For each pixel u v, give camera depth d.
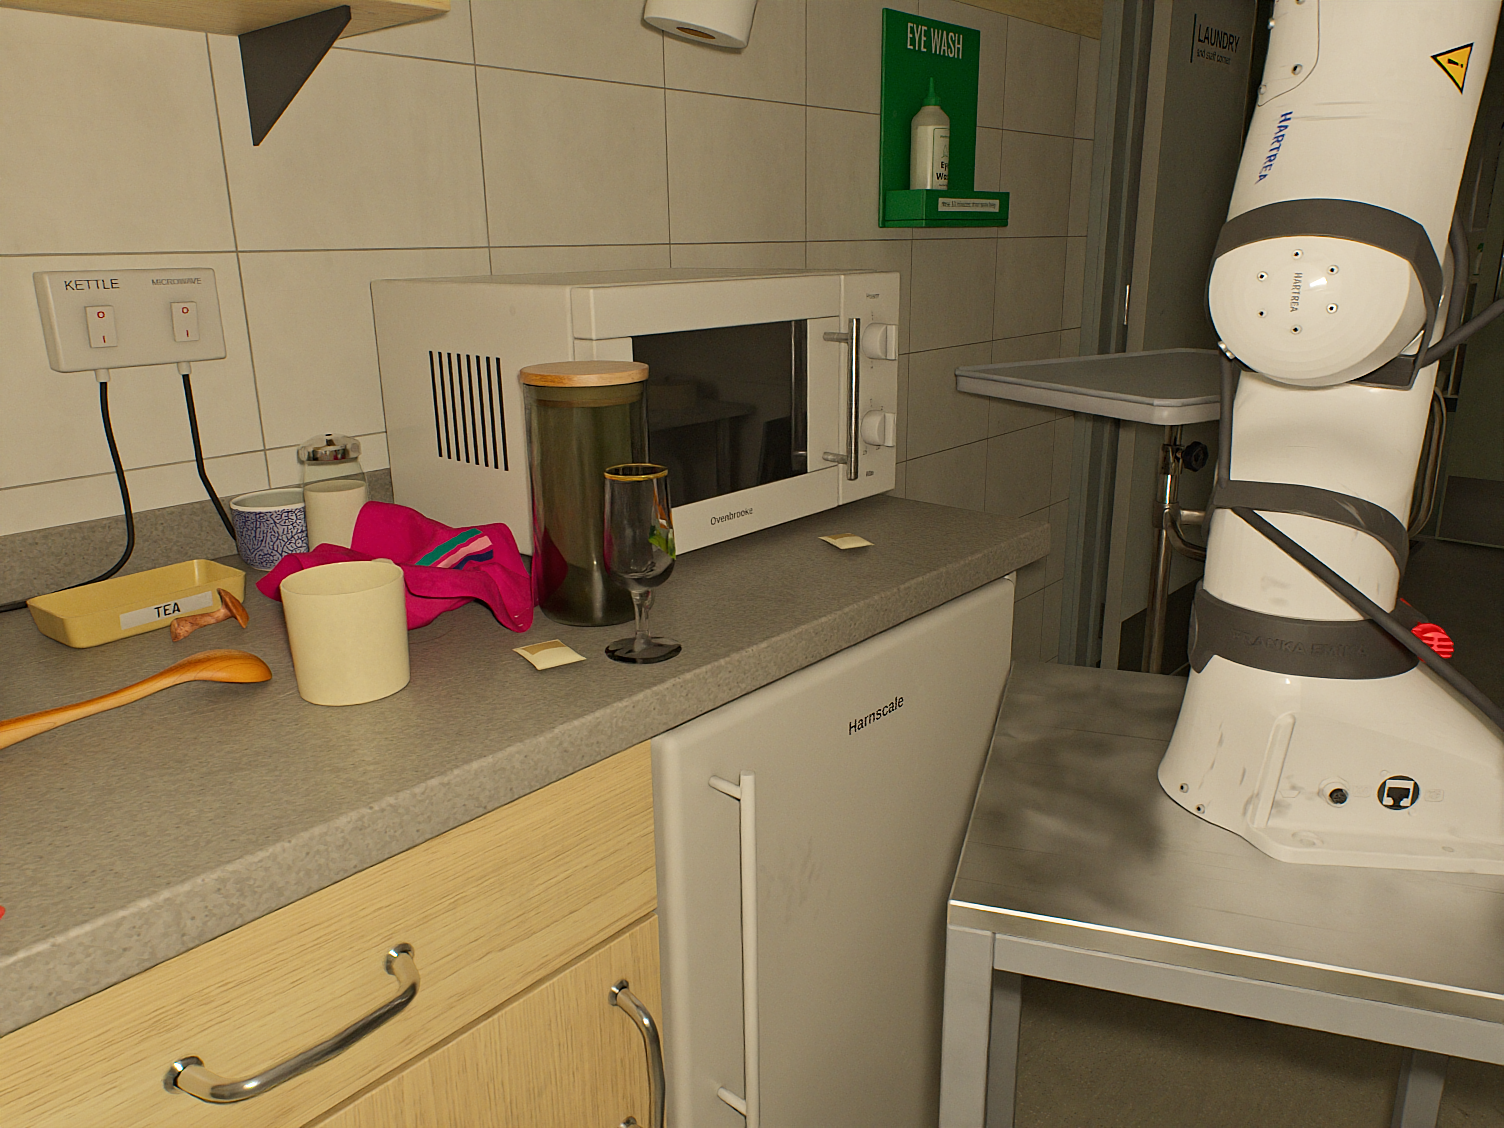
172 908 0.547
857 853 1.061
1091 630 2.724
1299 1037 1.711
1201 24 2.476
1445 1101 1.583
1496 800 0.652
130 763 0.679
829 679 0.974
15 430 0.980
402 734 0.713
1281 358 0.570
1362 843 0.658
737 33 1.105
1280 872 0.646
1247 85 2.725
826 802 1.005
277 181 1.111
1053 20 2.181
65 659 0.851
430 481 1.152
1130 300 2.552
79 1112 0.551
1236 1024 1.740
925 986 1.219
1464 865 0.643
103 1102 0.559
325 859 0.607
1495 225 4.045
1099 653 2.925
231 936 0.595
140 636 0.899
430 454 1.141
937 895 1.202
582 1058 0.822
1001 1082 1.068
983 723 1.212
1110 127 2.365
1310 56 0.585
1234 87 2.674
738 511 1.110
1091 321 2.483
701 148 1.536
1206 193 2.666
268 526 1.049
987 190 2.110
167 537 1.077
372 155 1.181
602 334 0.937
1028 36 2.122
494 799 0.689
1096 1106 1.581
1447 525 4.354
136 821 0.610
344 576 0.808
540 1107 0.797
